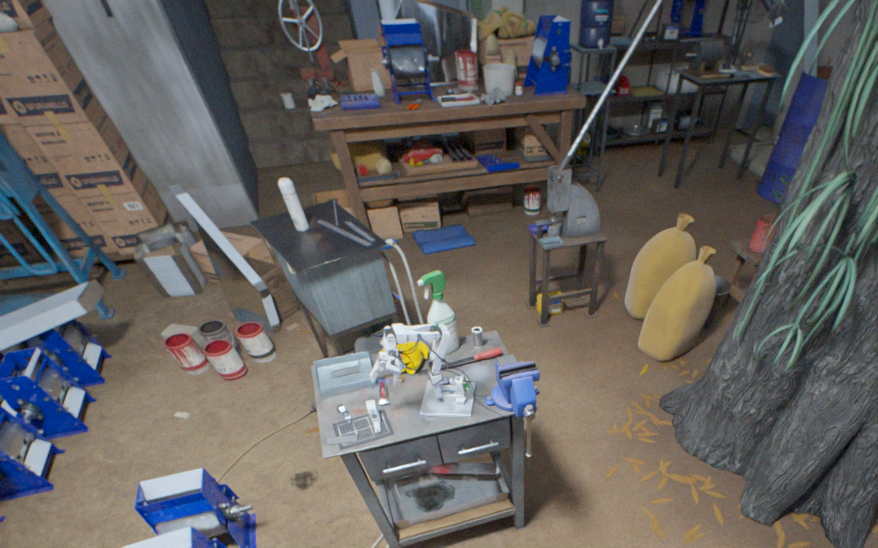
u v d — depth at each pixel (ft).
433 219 12.518
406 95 10.655
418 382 4.937
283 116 14.977
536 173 11.967
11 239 10.335
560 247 8.817
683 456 7.958
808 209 4.340
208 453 7.790
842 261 4.733
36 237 10.828
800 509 7.213
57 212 9.471
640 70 15.934
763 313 5.767
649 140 16.606
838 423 5.933
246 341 8.790
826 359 5.759
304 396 8.675
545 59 10.429
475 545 6.825
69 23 9.080
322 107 9.828
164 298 10.536
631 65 15.728
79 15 9.045
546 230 9.094
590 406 8.663
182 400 8.547
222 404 8.504
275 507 7.161
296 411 8.432
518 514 6.627
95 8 9.043
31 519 6.945
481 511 6.382
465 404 4.684
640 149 16.921
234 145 12.587
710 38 14.817
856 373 5.600
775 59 16.983
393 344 3.917
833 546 6.933
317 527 6.958
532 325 10.184
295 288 7.773
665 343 9.020
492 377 5.006
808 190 4.767
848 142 4.304
